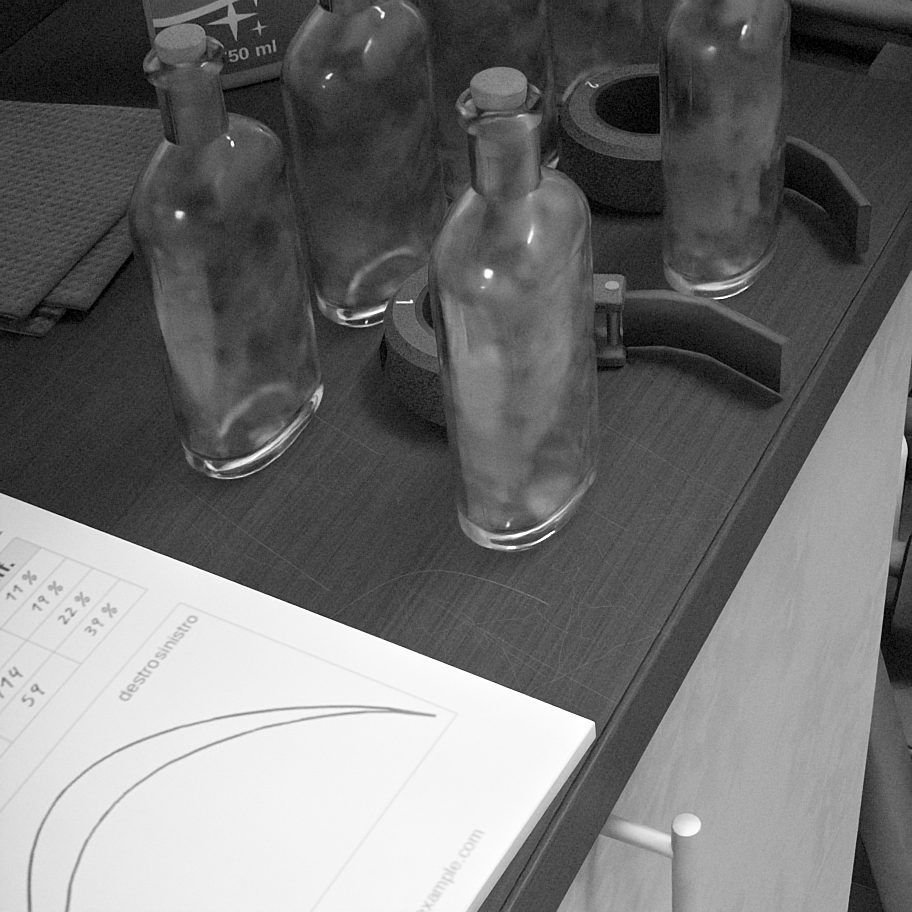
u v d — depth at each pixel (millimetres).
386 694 608
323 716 603
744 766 902
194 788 586
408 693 608
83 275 755
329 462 689
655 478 680
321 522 670
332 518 671
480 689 608
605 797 621
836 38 1448
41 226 776
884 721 1393
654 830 685
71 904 559
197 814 579
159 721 603
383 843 571
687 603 642
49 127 829
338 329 739
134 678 615
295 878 564
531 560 655
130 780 588
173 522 672
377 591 648
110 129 822
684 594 644
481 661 627
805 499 848
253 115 847
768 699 906
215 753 594
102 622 631
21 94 874
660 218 782
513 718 601
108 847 572
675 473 682
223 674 615
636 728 630
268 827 576
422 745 595
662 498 673
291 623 628
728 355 707
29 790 586
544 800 583
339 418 705
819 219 781
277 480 684
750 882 1007
